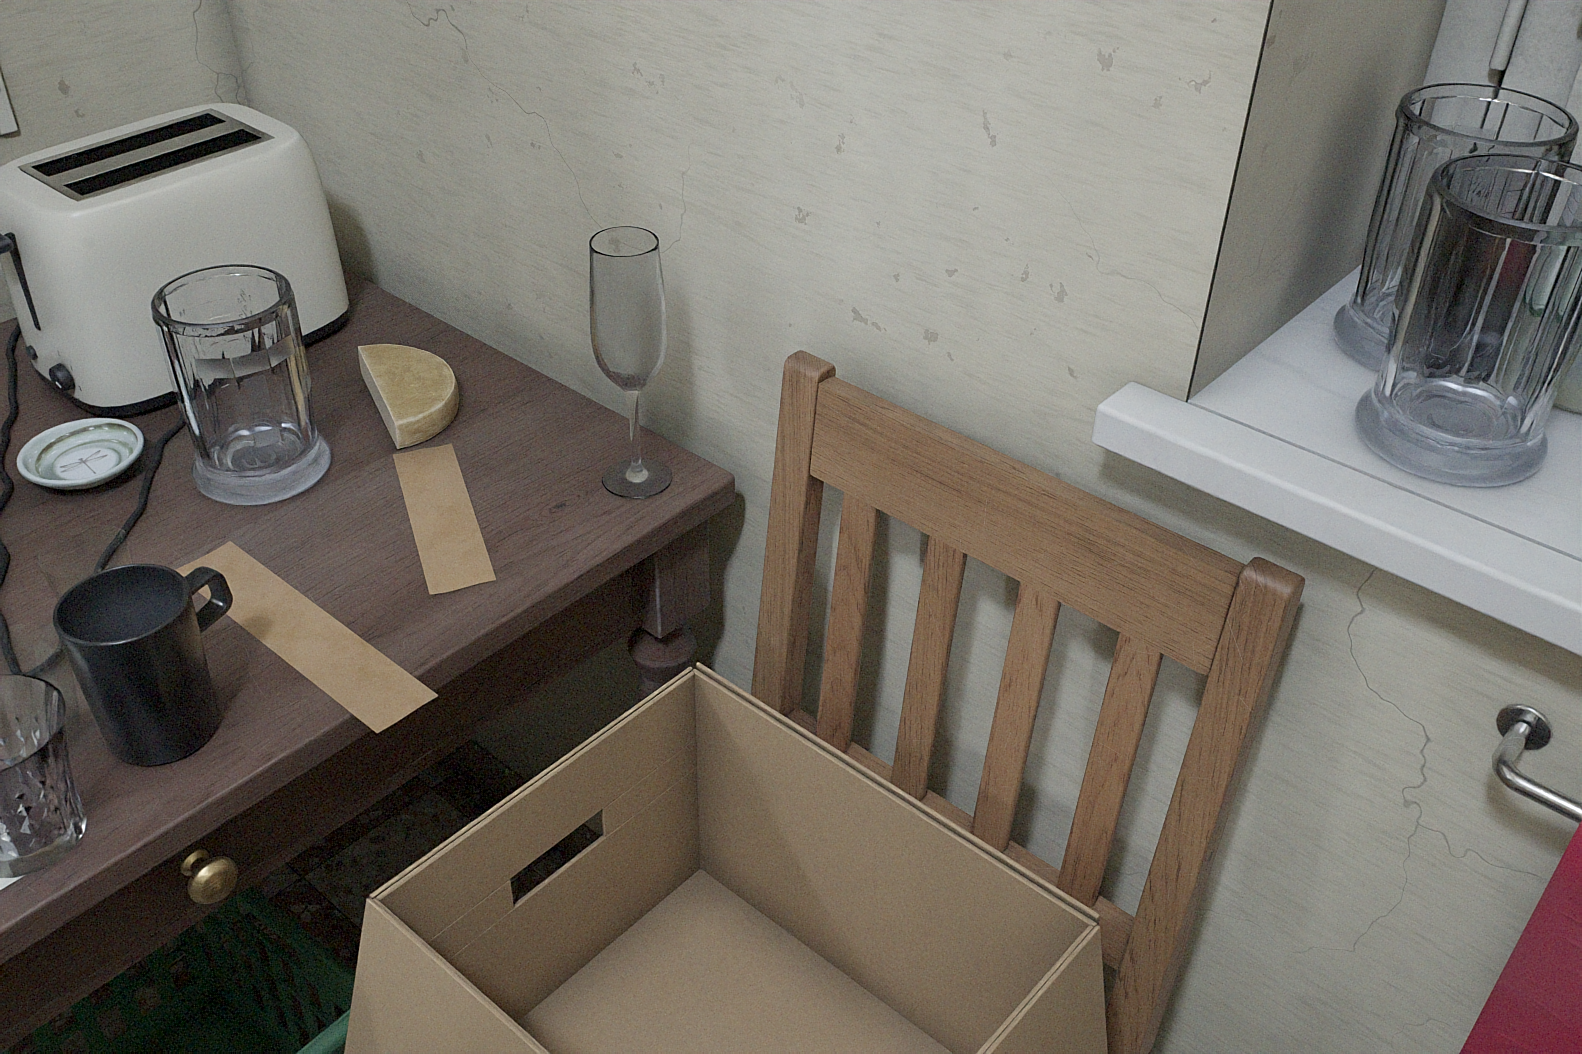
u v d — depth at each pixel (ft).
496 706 3.816
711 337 3.974
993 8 2.925
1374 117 3.193
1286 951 3.556
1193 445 2.905
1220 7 2.612
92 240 3.868
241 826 3.296
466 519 3.820
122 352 4.052
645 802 3.744
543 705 5.643
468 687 3.699
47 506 3.836
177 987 5.531
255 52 4.904
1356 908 3.345
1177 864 3.294
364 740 3.487
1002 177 3.094
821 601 4.172
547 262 4.326
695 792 3.919
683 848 3.994
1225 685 3.040
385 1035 3.108
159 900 3.199
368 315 4.692
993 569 3.643
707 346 4.002
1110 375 3.136
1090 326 3.114
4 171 4.028
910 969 3.617
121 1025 5.395
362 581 3.610
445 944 3.334
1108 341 3.100
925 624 3.568
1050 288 3.139
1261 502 2.852
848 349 3.638
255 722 3.211
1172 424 2.961
